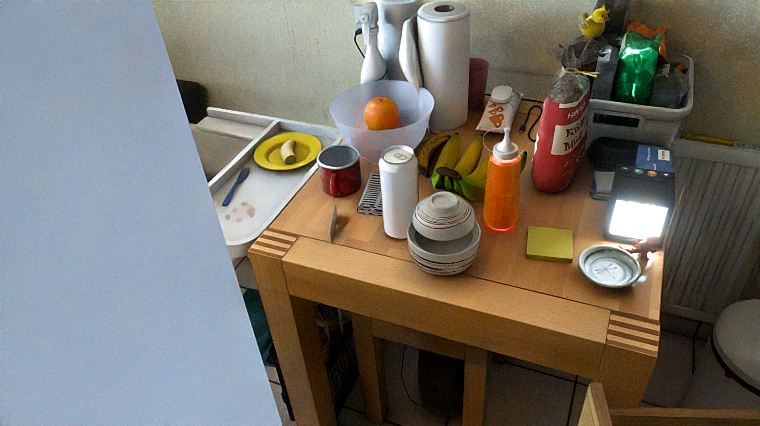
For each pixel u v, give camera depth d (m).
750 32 1.224
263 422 0.568
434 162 1.248
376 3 1.304
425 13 1.213
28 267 0.293
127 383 0.377
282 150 1.321
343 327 1.531
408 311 0.989
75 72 0.297
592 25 1.170
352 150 1.182
